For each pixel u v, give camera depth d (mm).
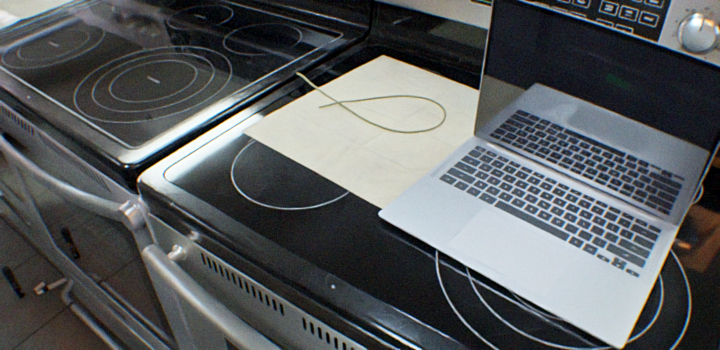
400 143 770
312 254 599
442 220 630
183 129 796
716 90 515
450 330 520
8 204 1729
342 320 551
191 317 878
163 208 678
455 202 656
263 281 621
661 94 559
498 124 731
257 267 602
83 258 1298
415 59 990
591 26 575
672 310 534
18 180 1265
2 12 1245
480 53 955
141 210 781
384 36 1053
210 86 906
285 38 1064
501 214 640
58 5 1271
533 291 547
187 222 654
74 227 1425
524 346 504
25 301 1644
